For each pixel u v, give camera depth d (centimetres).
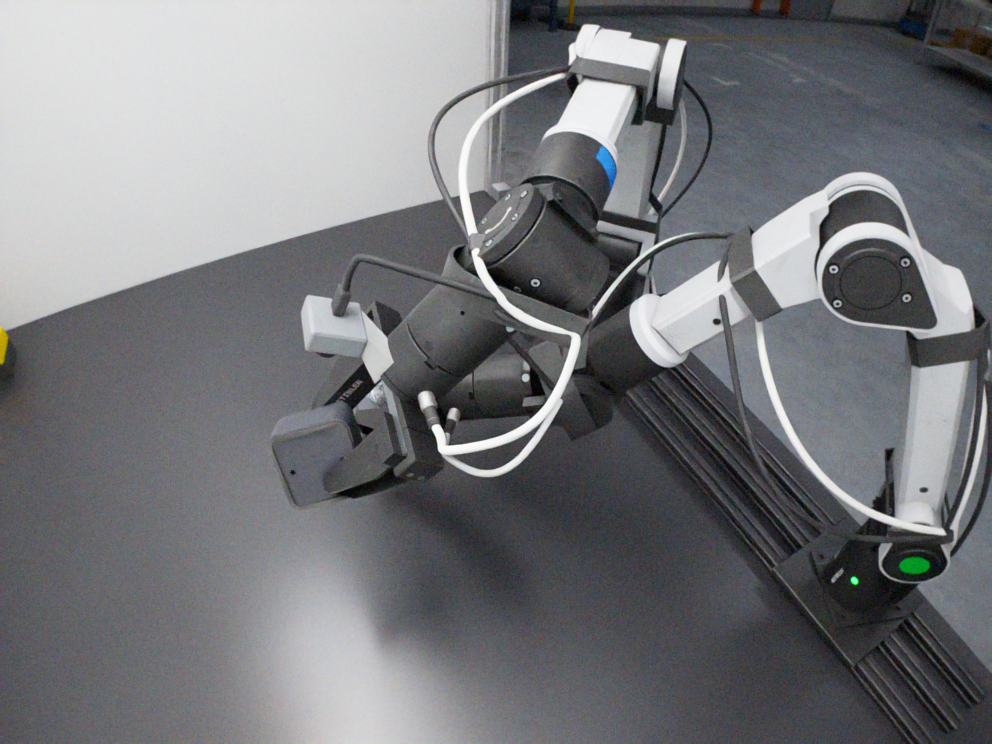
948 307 31.3
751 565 60.5
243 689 49.8
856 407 176.4
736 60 458.5
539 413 36.0
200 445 69.5
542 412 35.9
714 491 64.8
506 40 92.4
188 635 52.9
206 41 73.3
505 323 36.4
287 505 64.3
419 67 91.9
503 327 37.2
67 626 51.9
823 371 187.5
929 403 36.1
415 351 38.2
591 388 47.4
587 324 36.0
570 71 42.2
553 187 35.3
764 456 68.4
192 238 92.4
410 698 50.4
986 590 130.4
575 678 52.2
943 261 245.1
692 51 466.2
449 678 51.9
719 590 58.5
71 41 63.6
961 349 32.6
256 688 50.0
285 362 80.0
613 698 50.9
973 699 47.0
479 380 52.4
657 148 64.1
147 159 80.1
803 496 64.3
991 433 33.7
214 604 55.5
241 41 75.8
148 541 59.8
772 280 35.5
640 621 56.2
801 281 34.6
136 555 58.5
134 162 79.3
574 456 70.4
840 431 169.2
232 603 55.7
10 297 81.0
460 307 36.4
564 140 37.6
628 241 72.2
